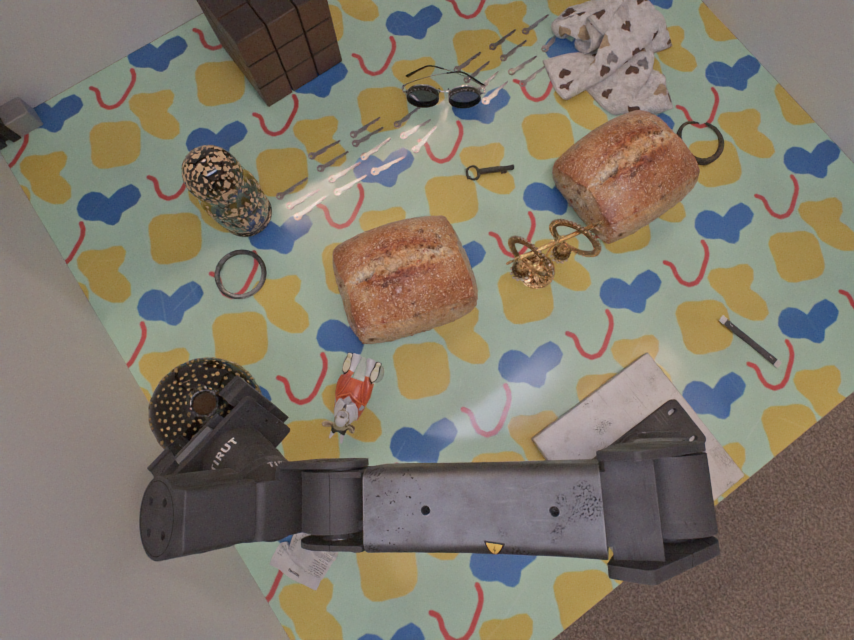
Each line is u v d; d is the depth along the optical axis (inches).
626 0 33.00
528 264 29.24
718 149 33.81
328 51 33.46
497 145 34.01
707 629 57.58
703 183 33.69
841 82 31.84
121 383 28.74
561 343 31.40
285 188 33.15
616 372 31.09
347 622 28.08
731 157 34.11
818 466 61.37
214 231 32.49
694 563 13.47
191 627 21.26
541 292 32.03
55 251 31.57
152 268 31.94
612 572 12.74
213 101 34.33
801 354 31.50
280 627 27.74
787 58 33.80
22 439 19.29
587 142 30.83
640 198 29.77
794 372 31.26
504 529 13.86
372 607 28.26
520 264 30.01
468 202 33.16
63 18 30.57
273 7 29.02
